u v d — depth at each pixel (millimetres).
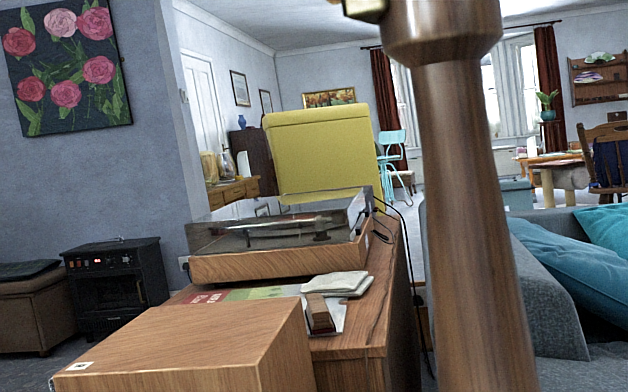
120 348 661
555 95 8635
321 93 9195
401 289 1461
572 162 5191
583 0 7816
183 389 582
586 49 8587
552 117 8310
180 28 5425
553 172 5425
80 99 3177
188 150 3199
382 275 1220
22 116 3237
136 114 3172
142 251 2981
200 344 643
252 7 6020
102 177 3251
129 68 3141
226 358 591
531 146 6341
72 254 2975
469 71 240
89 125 3191
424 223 1511
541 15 8549
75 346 3047
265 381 587
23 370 2772
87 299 3130
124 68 3145
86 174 3261
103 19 3096
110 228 3288
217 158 4418
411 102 9545
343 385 849
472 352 250
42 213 3331
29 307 2859
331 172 5015
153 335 695
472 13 228
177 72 3191
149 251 3056
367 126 5026
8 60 3201
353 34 8394
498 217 248
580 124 3671
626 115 8427
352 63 9069
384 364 836
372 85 9076
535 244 1307
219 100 6207
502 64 9329
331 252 1214
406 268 1949
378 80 8914
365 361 822
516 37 9089
